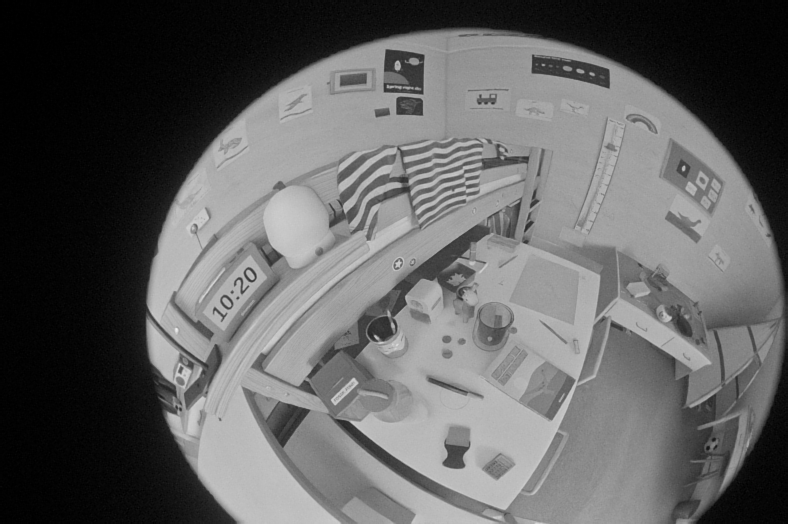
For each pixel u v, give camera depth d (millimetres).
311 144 478
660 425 829
